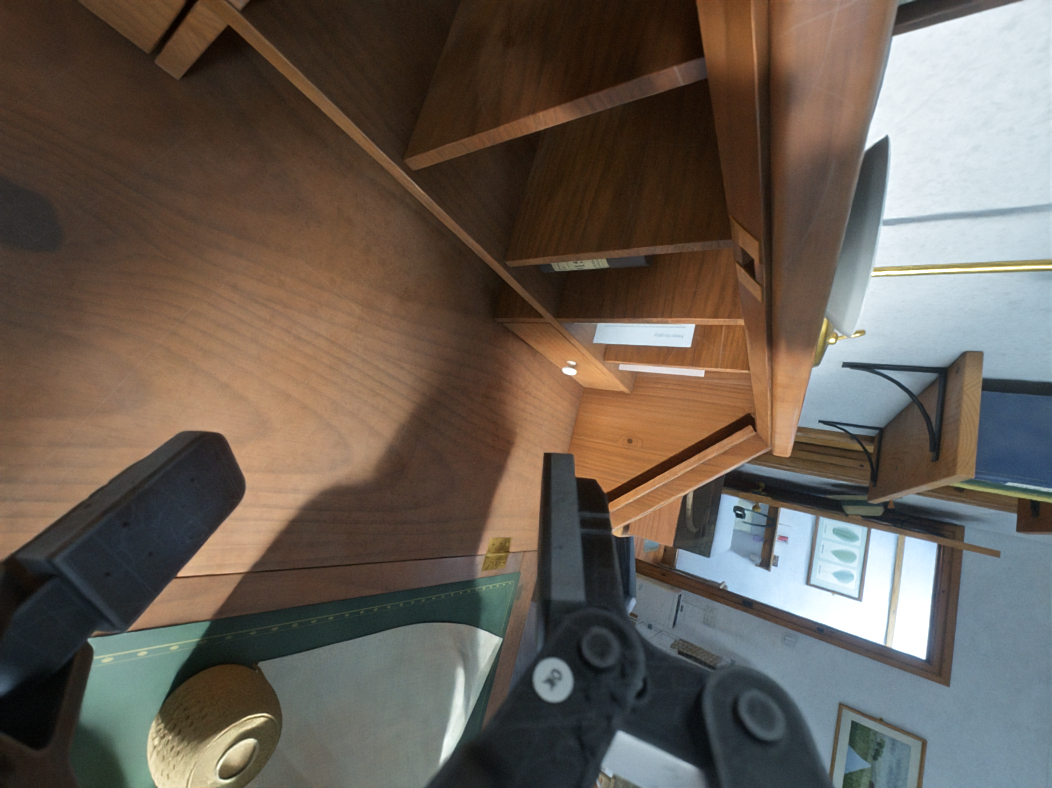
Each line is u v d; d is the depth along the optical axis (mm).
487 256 285
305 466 271
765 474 2569
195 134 200
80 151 169
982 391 642
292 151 239
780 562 4049
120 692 204
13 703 59
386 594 343
